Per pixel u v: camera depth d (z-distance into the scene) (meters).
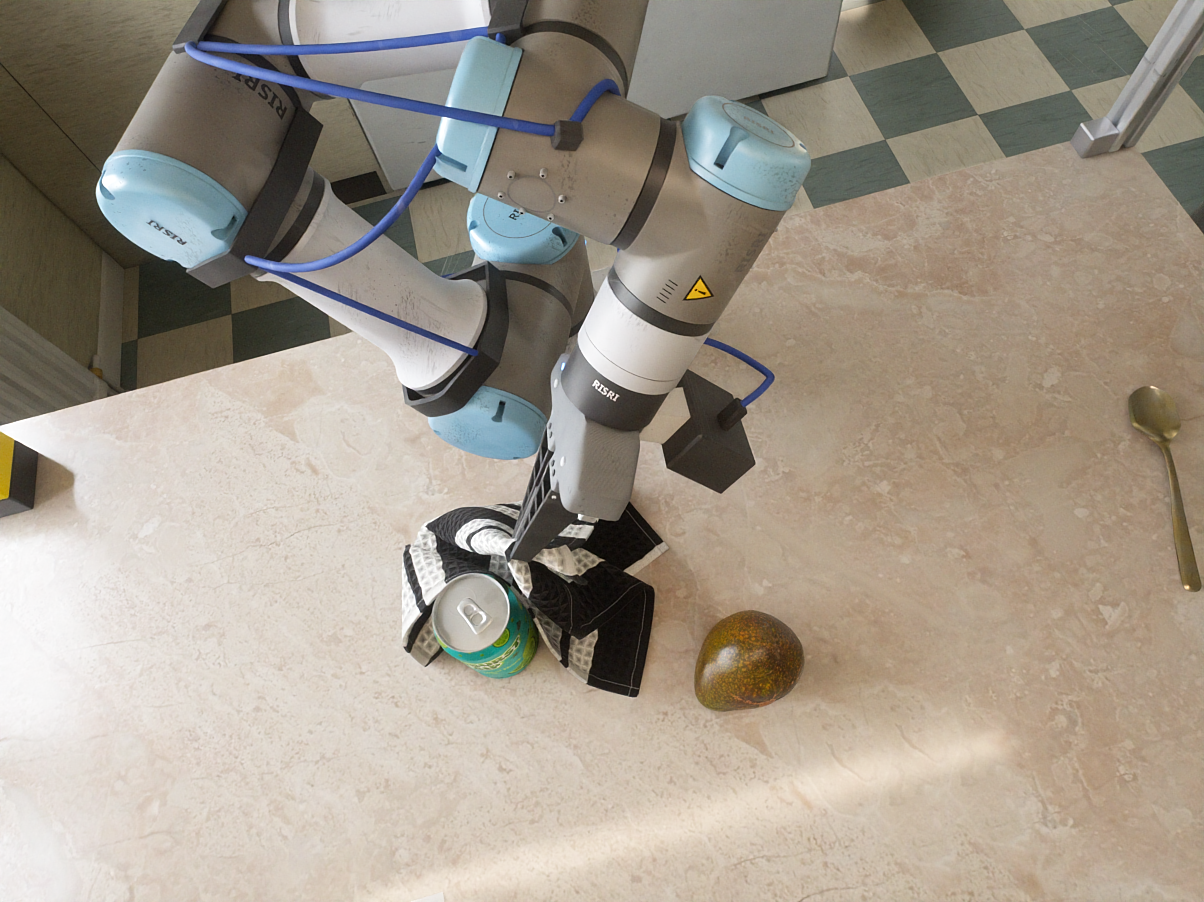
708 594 0.668
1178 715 0.590
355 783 0.634
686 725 0.625
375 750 0.643
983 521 0.669
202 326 1.955
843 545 0.673
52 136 1.690
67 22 1.494
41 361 1.535
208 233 0.403
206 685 0.682
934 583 0.651
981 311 0.756
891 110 2.012
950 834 0.573
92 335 1.858
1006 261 0.777
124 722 0.676
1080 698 0.602
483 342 0.517
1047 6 2.109
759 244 0.360
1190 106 1.912
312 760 0.645
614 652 0.653
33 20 1.477
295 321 1.930
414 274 0.497
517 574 0.549
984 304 0.759
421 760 0.636
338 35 0.419
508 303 0.566
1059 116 1.943
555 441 0.458
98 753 0.667
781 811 0.592
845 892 0.565
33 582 0.743
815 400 0.735
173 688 0.684
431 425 0.569
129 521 0.760
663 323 0.379
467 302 0.523
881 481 0.694
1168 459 0.661
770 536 0.684
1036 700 0.605
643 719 0.631
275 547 0.731
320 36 0.422
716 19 1.799
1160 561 0.639
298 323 1.926
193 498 0.763
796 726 0.616
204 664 0.690
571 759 0.624
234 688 0.678
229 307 1.972
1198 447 0.676
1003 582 0.646
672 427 0.453
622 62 0.353
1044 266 0.770
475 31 0.346
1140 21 2.049
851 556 0.669
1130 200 0.792
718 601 0.664
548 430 0.492
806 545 0.677
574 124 0.314
